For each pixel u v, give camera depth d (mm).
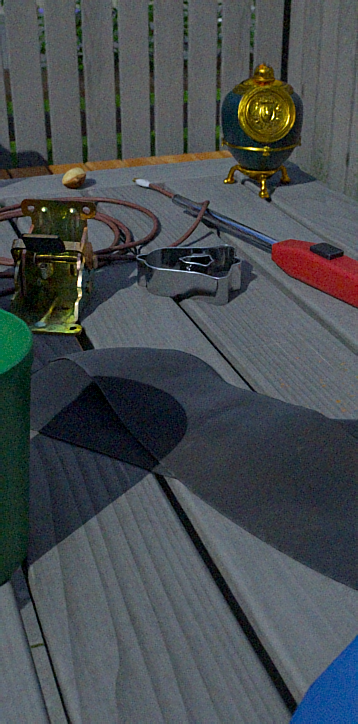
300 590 336
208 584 339
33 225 574
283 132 750
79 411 451
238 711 286
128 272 623
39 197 778
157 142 2967
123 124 2902
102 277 614
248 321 551
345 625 320
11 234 692
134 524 371
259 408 424
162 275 578
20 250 565
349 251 667
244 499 384
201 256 596
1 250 661
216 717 284
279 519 372
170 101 2921
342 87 2658
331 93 2728
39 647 1282
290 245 612
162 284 581
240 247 674
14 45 2682
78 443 424
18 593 1381
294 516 373
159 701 289
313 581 341
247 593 335
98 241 679
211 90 2952
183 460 407
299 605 329
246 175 807
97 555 354
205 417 428
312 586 338
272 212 744
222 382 463
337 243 682
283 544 358
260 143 755
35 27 2680
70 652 308
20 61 2708
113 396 438
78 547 358
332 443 389
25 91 2751
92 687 294
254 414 420
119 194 787
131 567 347
